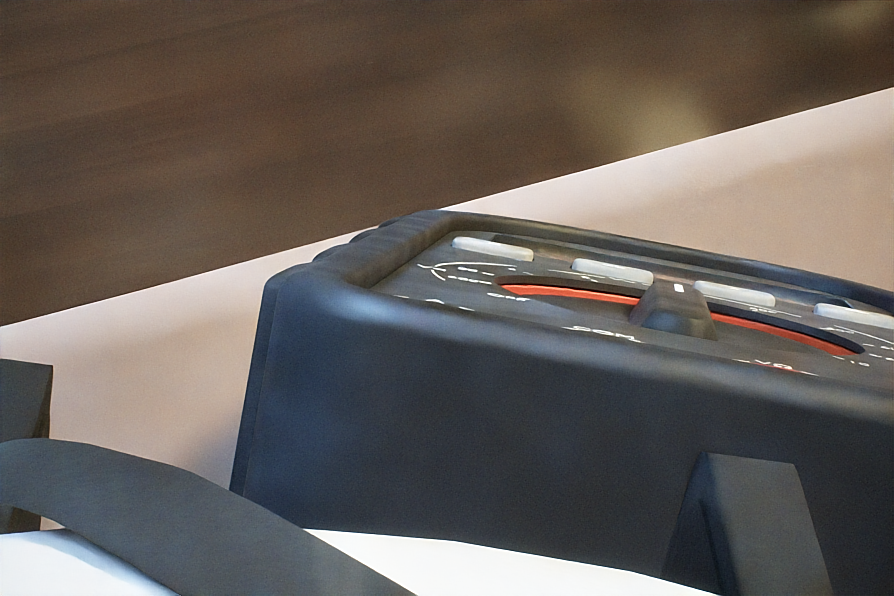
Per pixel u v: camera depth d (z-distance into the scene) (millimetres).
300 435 197
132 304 357
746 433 190
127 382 359
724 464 87
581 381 191
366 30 350
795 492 86
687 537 88
